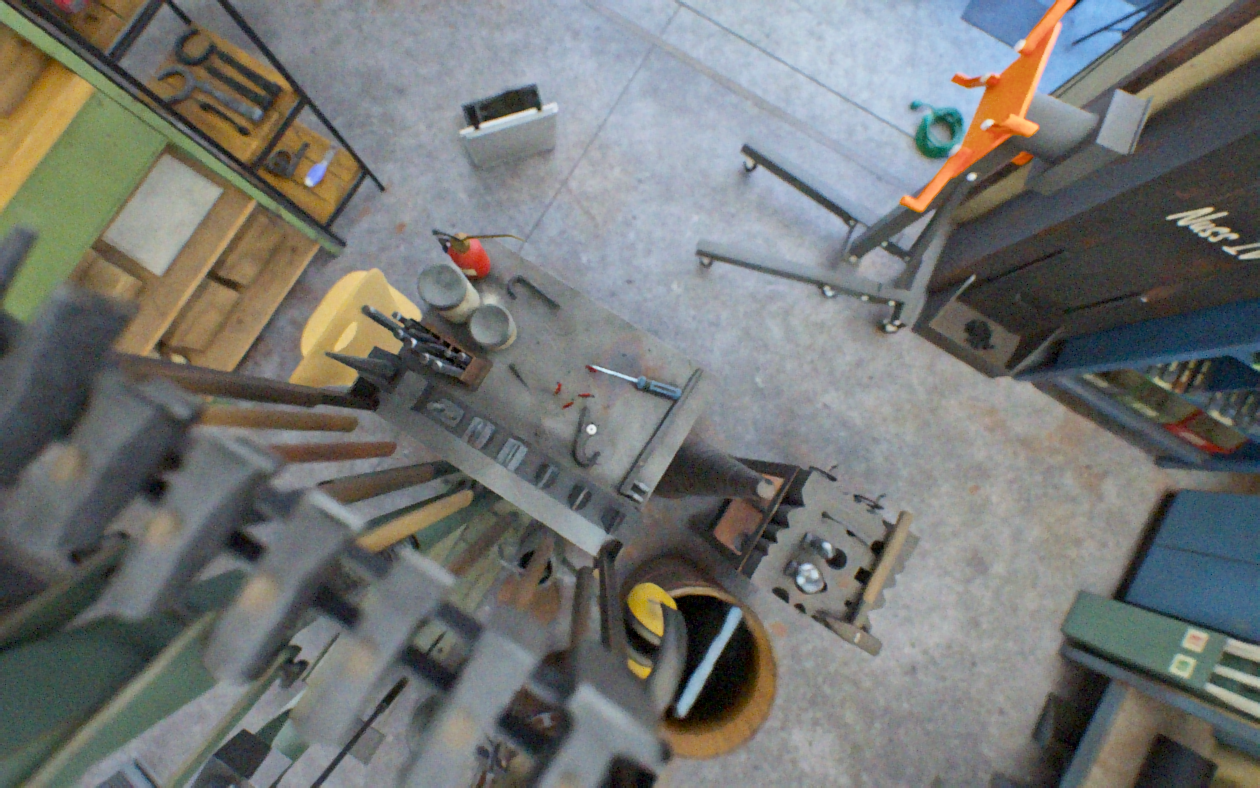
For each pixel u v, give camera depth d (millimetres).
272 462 267
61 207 973
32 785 263
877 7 1881
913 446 1732
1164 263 1193
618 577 1686
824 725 1647
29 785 263
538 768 248
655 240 1794
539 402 885
